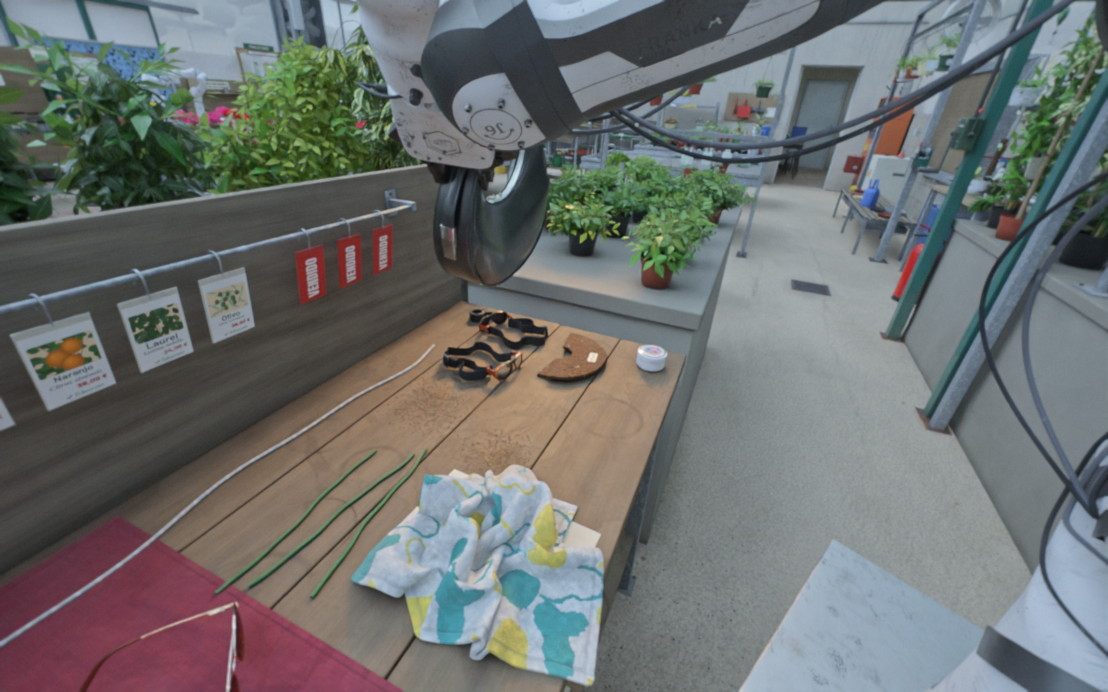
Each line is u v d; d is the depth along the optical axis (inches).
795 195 320.80
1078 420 57.35
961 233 100.05
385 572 19.77
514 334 42.67
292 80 48.94
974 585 56.86
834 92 457.90
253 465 26.41
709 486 69.48
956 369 82.72
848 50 310.02
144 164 44.18
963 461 77.61
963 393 80.93
